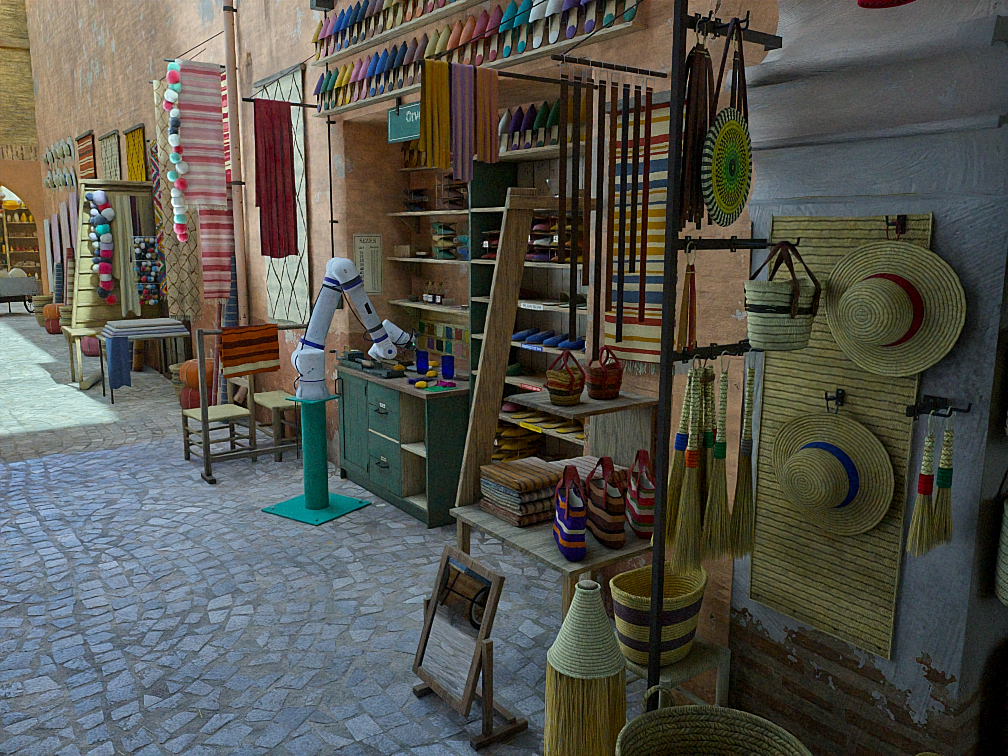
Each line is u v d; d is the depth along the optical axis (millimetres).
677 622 2321
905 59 1710
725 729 2133
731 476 2401
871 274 1932
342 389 5424
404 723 2802
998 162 1738
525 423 4222
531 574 4026
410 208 5350
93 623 3510
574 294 2876
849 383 2058
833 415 2064
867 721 2125
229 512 4900
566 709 2178
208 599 3744
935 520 1837
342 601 3726
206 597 3765
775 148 2061
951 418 1871
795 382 2187
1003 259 1748
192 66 6554
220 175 6797
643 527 2825
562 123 2736
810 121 2038
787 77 1955
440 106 2886
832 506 2033
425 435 4906
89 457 6086
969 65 1700
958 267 1825
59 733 2740
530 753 2646
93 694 2973
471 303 4535
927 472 1771
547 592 3824
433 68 2850
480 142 2998
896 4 1508
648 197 3020
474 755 2633
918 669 1992
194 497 5176
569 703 2185
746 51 2306
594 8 3200
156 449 6314
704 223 2394
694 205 2007
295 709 2881
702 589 2373
